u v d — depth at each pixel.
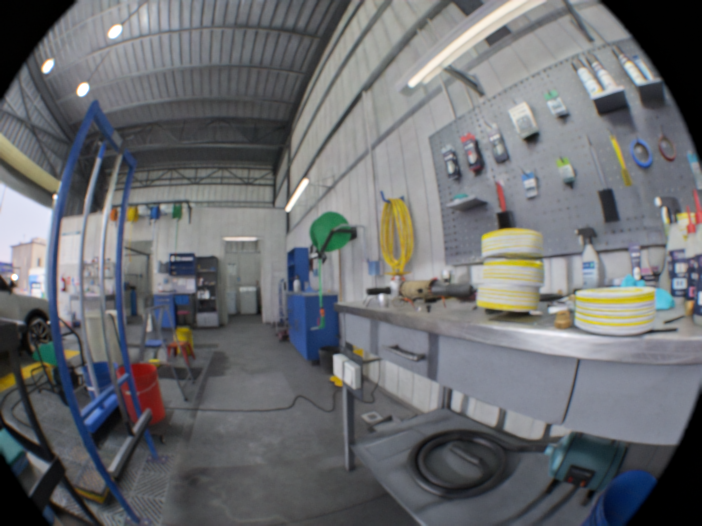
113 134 0.545
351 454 0.963
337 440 1.252
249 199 8.589
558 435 0.547
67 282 3.478
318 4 2.423
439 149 1.213
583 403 0.175
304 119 4.804
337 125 2.859
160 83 3.427
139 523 0.296
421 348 0.547
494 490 0.477
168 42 2.323
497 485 0.496
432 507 0.494
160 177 7.150
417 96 1.459
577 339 0.197
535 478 0.434
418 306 0.727
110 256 4.188
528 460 0.551
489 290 0.432
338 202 2.798
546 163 0.635
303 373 2.475
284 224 6.088
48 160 2.184
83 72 1.458
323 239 2.254
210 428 1.257
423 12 1.073
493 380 0.349
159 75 3.157
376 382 2.047
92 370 0.538
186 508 0.524
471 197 0.931
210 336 4.195
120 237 0.809
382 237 1.754
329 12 2.649
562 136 0.525
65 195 0.350
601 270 0.490
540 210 0.707
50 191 2.646
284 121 6.106
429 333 0.523
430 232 1.429
